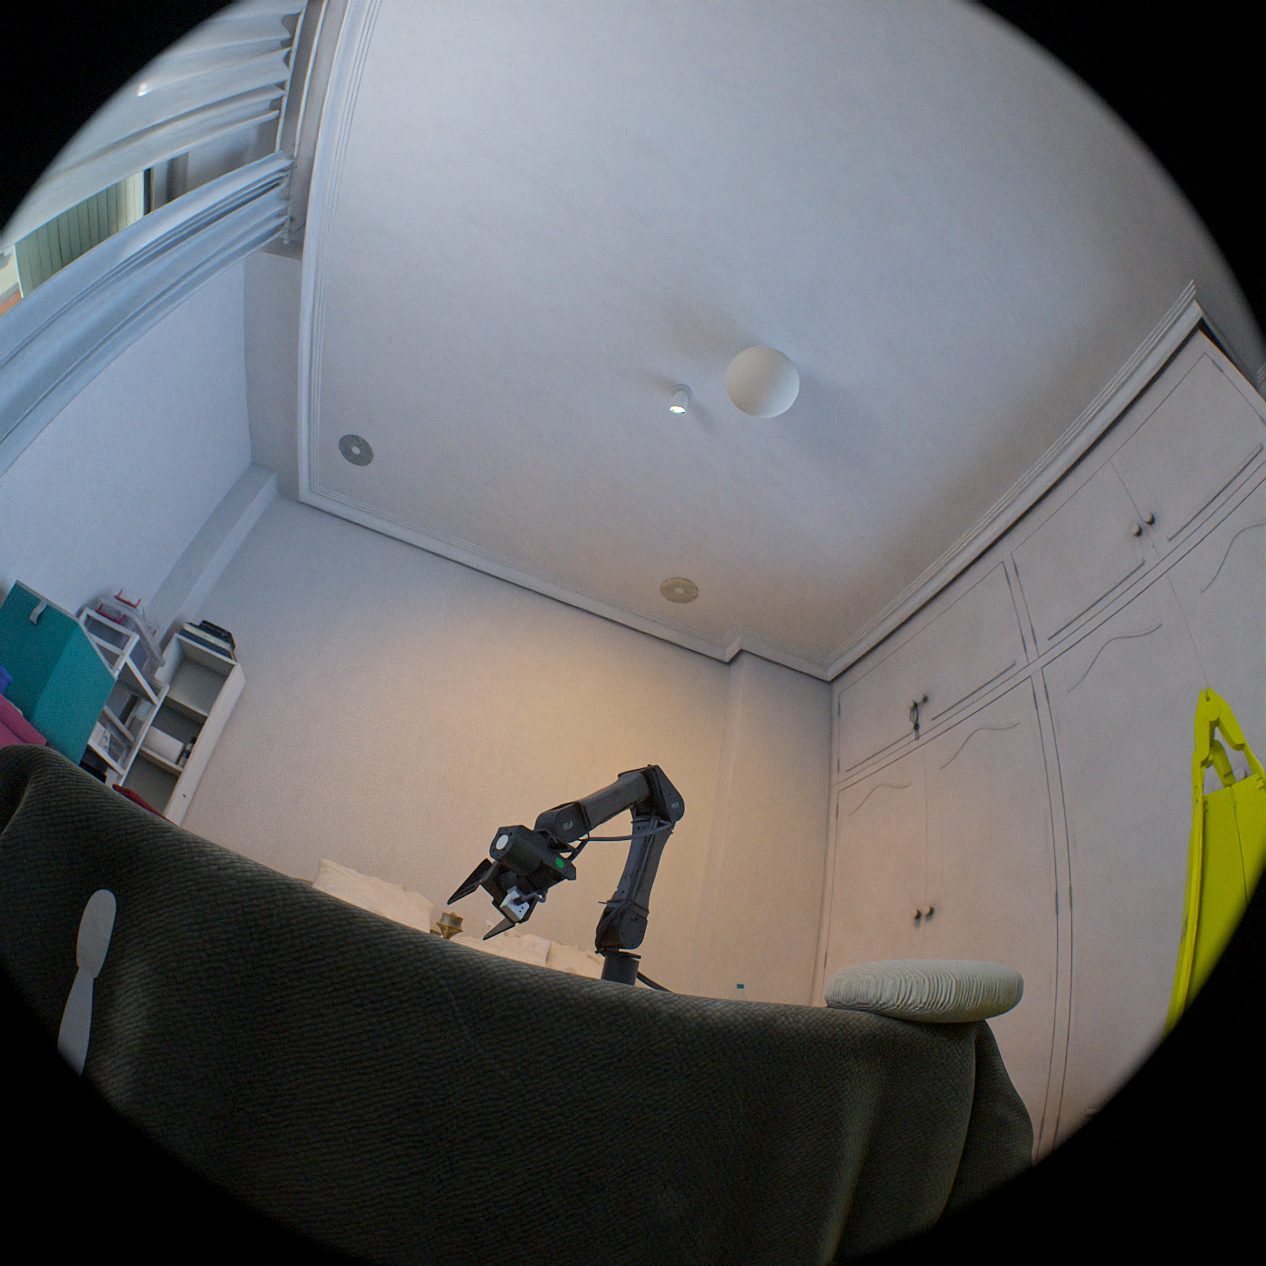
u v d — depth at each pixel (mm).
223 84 1091
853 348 1959
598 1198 430
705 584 3080
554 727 2917
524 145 1601
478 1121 467
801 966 2434
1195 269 1187
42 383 999
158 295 1332
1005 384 1874
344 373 2455
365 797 2429
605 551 3039
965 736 2197
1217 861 420
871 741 2833
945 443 2150
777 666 3369
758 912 2536
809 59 1205
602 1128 497
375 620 2899
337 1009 505
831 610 3036
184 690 2332
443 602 3084
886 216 1551
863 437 2235
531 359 2276
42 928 397
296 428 2701
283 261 1987
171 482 2198
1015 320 1671
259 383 2506
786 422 2272
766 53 1223
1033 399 1876
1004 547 2322
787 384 1895
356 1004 515
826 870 2732
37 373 989
